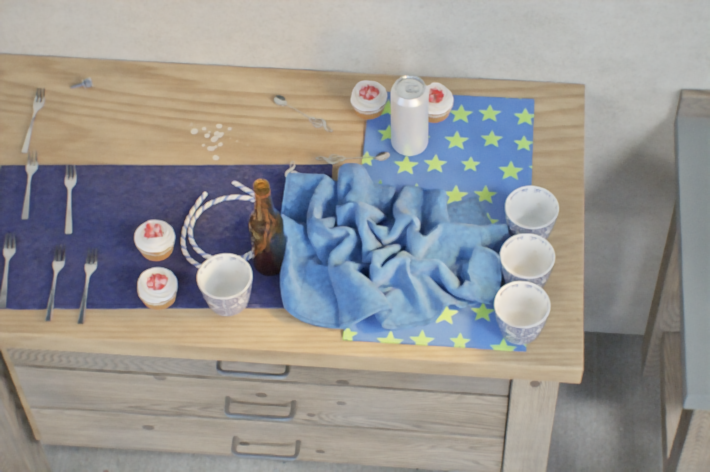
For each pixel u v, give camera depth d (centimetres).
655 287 342.0
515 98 293.8
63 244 277.1
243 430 298.8
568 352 262.5
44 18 295.3
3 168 287.2
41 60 302.6
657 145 309.5
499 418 286.5
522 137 288.4
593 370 359.8
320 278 271.0
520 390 275.5
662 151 310.8
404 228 271.8
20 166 287.3
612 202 325.5
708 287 276.4
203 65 300.9
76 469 348.6
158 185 284.1
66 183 284.5
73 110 295.2
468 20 285.6
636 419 352.4
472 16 284.7
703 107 295.7
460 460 300.9
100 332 266.9
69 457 350.4
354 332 265.2
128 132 291.9
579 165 284.9
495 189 281.7
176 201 281.9
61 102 296.4
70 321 268.4
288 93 296.4
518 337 259.6
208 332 266.4
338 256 270.7
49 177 285.7
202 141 290.3
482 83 296.7
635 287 349.7
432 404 284.6
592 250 339.8
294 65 299.6
